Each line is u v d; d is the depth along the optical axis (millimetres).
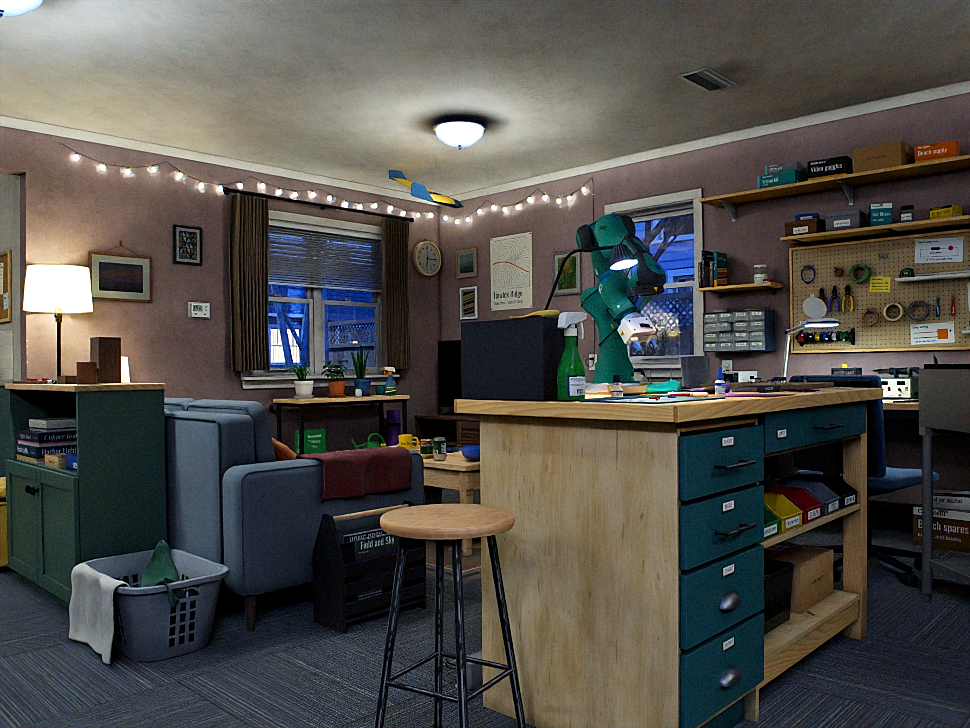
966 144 4116
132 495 3009
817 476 2735
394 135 5019
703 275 5010
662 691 1783
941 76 4007
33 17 3210
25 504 3295
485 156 5552
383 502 3210
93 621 2588
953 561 2988
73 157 4764
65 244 4731
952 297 4119
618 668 1866
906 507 4253
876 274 4426
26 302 4371
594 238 2827
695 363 2932
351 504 3093
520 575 2080
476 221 6660
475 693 1740
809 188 4596
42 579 3127
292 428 5884
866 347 4468
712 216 5157
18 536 3375
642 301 2433
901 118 4341
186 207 5295
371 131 4926
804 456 3496
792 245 4788
